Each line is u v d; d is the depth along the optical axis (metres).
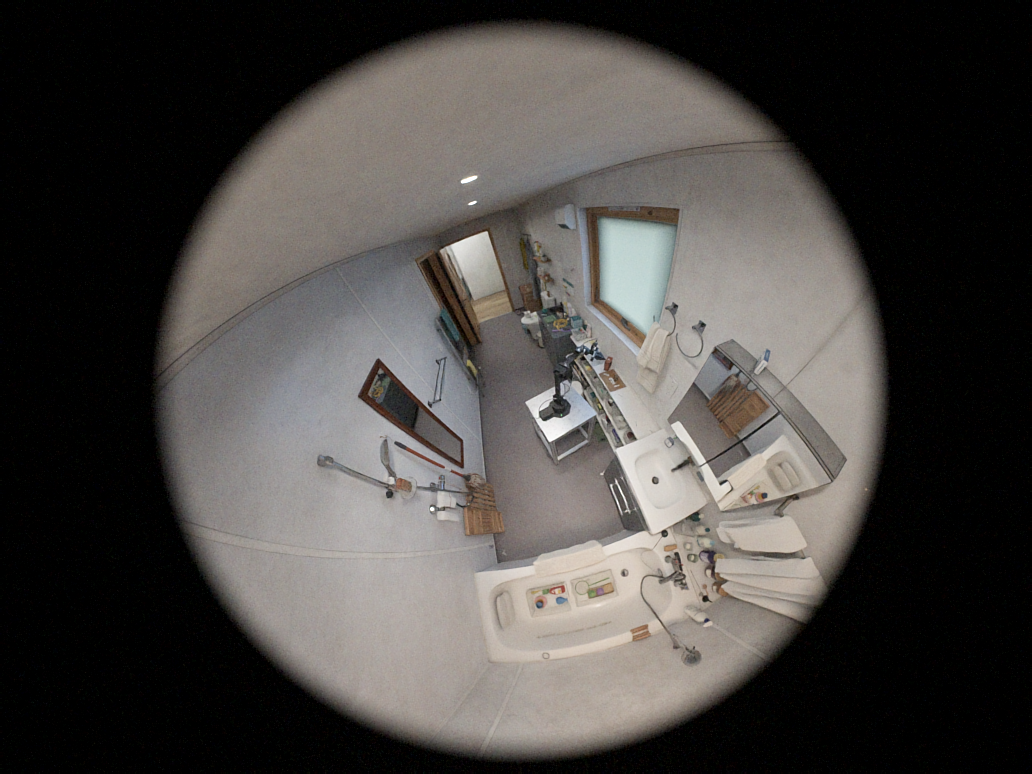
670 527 0.910
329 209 0.204
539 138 0.262
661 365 0.977
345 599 0.292
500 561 1.462
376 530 0.566
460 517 1.236
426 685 0.253
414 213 0.645
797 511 0.239
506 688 0.365
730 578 0.393
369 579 0.414
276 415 0.340
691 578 0.648
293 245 0.217
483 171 0.432
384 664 0.224
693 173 0.311
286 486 0.308
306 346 0.494
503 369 3.225
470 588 0.909
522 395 2.755
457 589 0.803
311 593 0.216
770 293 0.288
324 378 0.566
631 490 1.053
